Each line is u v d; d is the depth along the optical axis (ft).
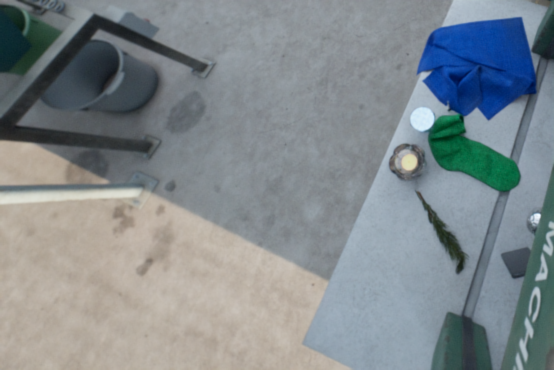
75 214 4.690
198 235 4.582
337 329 2.028
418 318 2.045
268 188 4.800
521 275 1.689
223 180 4.844
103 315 4.252
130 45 5.656
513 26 2.783
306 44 5.643
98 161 4.954
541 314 0.528
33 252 4.519
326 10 5.886
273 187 4.805
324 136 5.069
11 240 4.575
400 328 2.028
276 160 4.943
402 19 5.811
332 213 4.673
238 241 4.552
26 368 4.060
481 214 2.258
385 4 5.925
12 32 3.575
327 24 5.782
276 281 4.376
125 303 4.298
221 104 5.265
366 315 2.053
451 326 1.843
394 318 2.046
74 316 4.250
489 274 2.129
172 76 5.444
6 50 3.635
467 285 2.107
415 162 2.295
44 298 4.324
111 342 4.149
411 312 2.057
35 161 4.960
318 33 5.719
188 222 4.643
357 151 4.984
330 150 4.992
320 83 5.384
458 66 2.589
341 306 2.071
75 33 3.679
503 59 2.673
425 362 1.966
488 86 2.527
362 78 5.411
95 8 5.929
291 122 5.152
